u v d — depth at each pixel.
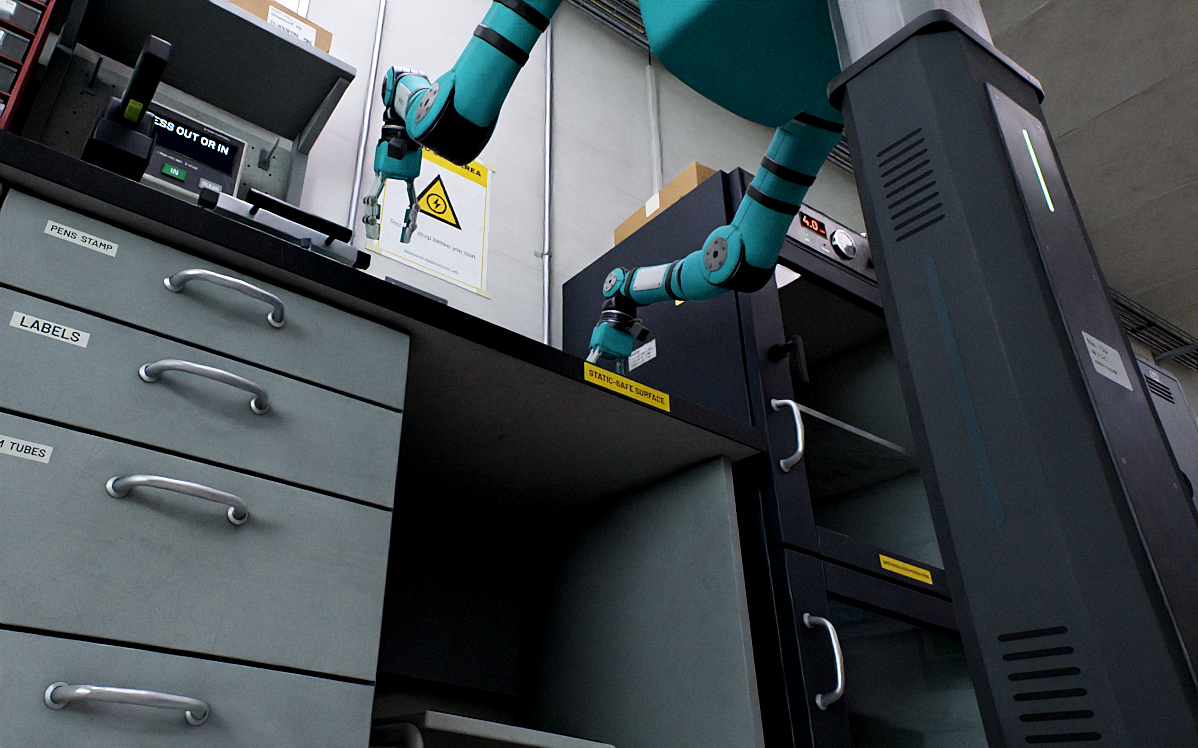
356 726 0.907
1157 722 0.500
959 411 0.632
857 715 1.834
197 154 1.644
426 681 1.557
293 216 1.300
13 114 1.494
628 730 1.413
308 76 1.784
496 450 1.465
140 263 0.986
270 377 1.014
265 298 1.005
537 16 1.076
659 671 1.395
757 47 1.055
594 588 1.583
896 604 1.488
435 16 2.419
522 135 2.416
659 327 1.821
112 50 1.762
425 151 2.178
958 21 0.777
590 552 1.623
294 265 1.059
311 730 0.881
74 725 0.778
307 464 0.994
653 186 2.651
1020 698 0.545
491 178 2.274
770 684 1.340
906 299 0.696
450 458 1.503
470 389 1.287
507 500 1.653
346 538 0.984
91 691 0.758
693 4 1.017
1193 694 0.510
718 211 1.782
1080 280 0.681
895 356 0.711
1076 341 0.628
